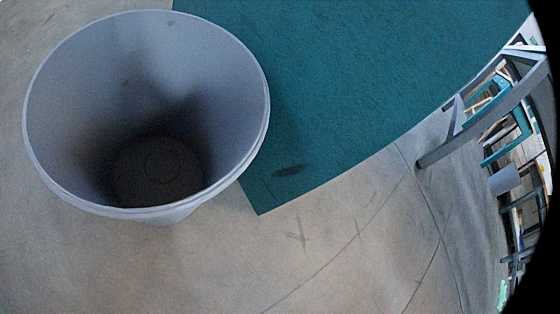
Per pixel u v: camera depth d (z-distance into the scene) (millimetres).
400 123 160
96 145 341
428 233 596
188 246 403
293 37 237
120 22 243
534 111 462
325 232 500
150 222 258
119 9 717
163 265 366
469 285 502
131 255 356
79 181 223
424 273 497
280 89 288
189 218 434
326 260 461
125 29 257
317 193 553
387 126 173
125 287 316
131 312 290
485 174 1193
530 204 768
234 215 465
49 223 316
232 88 301
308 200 535
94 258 323
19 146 358
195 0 412
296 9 217
